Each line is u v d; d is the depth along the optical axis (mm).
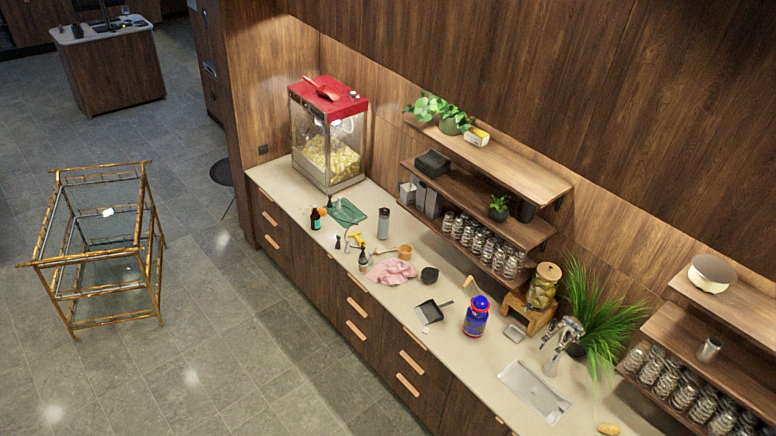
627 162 1981
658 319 2380
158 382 3669
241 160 4066
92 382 3641
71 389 3591
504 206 2813
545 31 2036
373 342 3534
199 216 5064
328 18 3127
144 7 8189
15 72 7172
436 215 3317
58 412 3459
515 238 2758
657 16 1699
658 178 1910
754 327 1979
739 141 1654
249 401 3596
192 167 5684
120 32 6006
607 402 2723
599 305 2821
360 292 3389
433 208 3250
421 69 2667
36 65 7372
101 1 5816
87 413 3465
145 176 4141
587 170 2132
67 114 6393
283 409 3565
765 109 1566
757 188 1666
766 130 1585
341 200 3909
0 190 5199
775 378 2167
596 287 2706
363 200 3928
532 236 2779
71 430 3371
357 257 3452
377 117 3743
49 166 5553
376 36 2844
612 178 2057
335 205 3859
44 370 3692
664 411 2701
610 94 1928
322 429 3471
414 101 3359
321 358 3897
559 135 2172
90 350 3838
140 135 6120
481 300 2854
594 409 2688
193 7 5562
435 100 2919
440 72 2570
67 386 3607
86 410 3481
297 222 3700
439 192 3068
